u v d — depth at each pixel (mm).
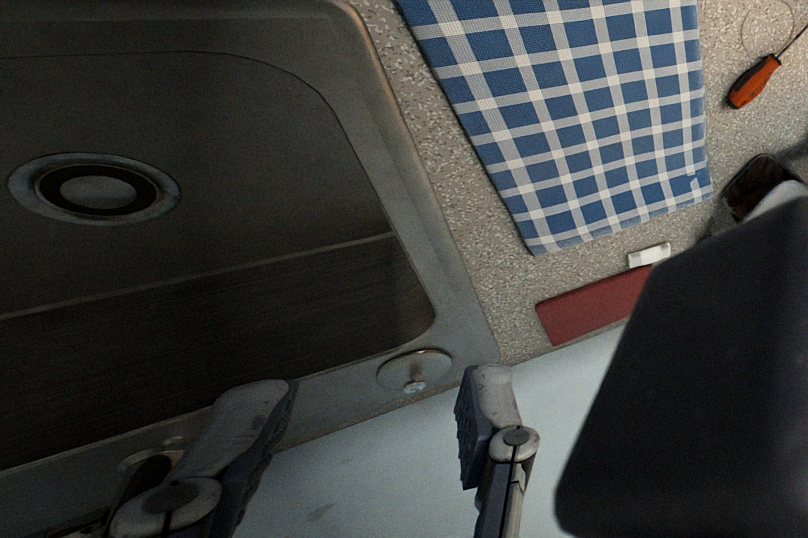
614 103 422
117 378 406
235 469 88
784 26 478
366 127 331
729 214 631
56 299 434
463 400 130
